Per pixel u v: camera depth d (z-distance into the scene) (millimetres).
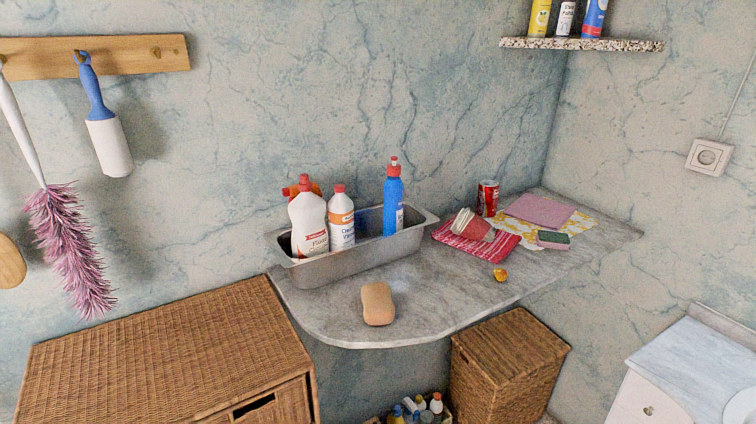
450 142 1228
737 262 1074
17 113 614
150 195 838
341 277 1015
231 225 962
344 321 892
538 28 1145
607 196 1348
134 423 681
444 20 1036
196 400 721
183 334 863
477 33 1109
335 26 894
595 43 1124
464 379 1644
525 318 1751
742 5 943
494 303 954
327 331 865
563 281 1594
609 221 1326
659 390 1001
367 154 1084
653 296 1294
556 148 1475
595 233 1255
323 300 954
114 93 732
